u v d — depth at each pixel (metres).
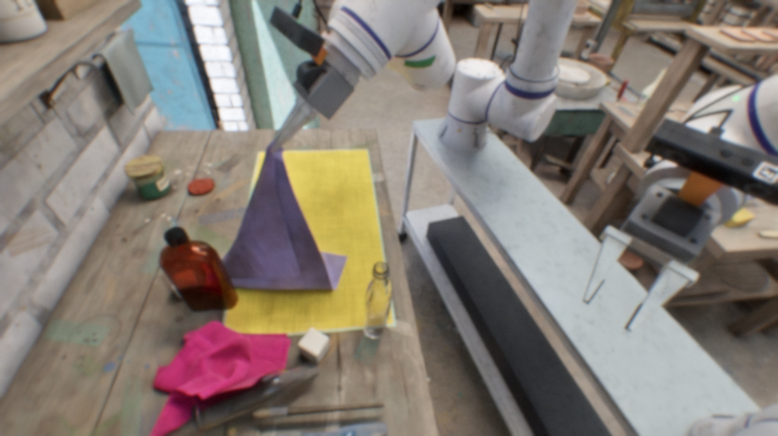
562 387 1.181
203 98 2.123
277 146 0.558
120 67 0.833
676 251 0.363
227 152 1.072
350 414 0.592
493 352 1.316
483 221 1.107
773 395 1.540
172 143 1.084
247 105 2.326
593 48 2.642
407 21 0.500
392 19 0.488
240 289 0.743
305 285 0.721
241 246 0.691
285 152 1.089
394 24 0.493
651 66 4.255
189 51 1.930
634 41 4.888
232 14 2.032
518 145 2.546
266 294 0.738
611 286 0.954
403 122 2.931
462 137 1.324
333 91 0.524
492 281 1.466
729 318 1.804
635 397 0.752
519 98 1.086
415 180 2.407
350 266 0.801
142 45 1.889
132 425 0.559
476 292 1.422
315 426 0.576
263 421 0.576
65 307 0.689
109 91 0.891
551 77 1.050
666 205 0.364
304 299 0.737
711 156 0.326
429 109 3.118
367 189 0.996
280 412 0.556
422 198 2.282
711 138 0.331
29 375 0.599
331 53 0.507
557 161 2.396
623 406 0.737
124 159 0.942
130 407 0.577
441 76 0.639
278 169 0.582
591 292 0.363
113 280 0.738
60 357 0.623
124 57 0.849
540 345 1.281
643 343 0.842
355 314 0.719
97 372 0.610
